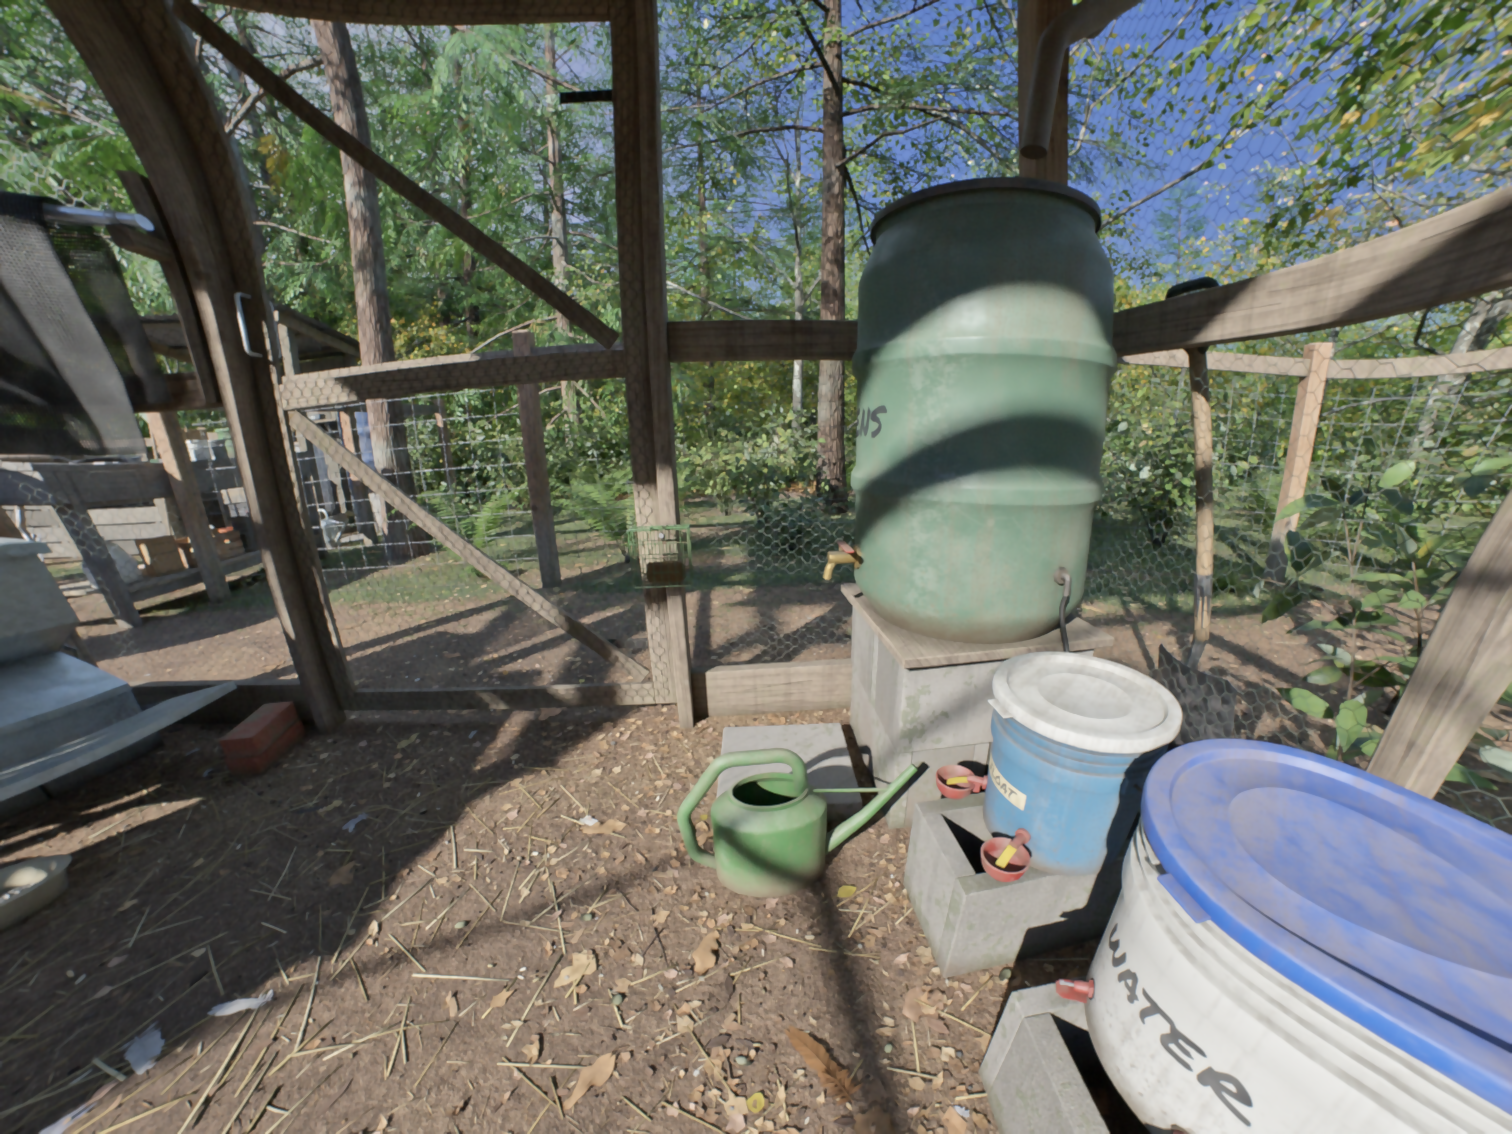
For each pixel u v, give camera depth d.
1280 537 2.282
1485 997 0.230
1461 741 0.414
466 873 0.850
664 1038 0.592
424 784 1.089
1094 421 0.747
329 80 2.474
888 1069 0.546
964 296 0.685
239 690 1.245
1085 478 0.766
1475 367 1.789
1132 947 0.373
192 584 2.357
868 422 0.878
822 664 1.388
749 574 2.714
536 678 1.615
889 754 0.963
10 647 0.964
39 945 0.672
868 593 0.963
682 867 0.891
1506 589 0.369
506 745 1.256
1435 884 0.286
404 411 4.339
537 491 2.450
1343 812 0.349
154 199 0.856
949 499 0.771
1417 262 0.436
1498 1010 0.226
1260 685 1.407
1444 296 0.421
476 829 0.963
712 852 0.923
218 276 0.927
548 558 2.554
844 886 0.838
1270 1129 0.271
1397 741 0.437
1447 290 0.419
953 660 0.835
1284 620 1.883
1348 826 0.335
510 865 0.878
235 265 0.951
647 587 1.162
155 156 0.831
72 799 0.962
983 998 0.627
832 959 0.708
